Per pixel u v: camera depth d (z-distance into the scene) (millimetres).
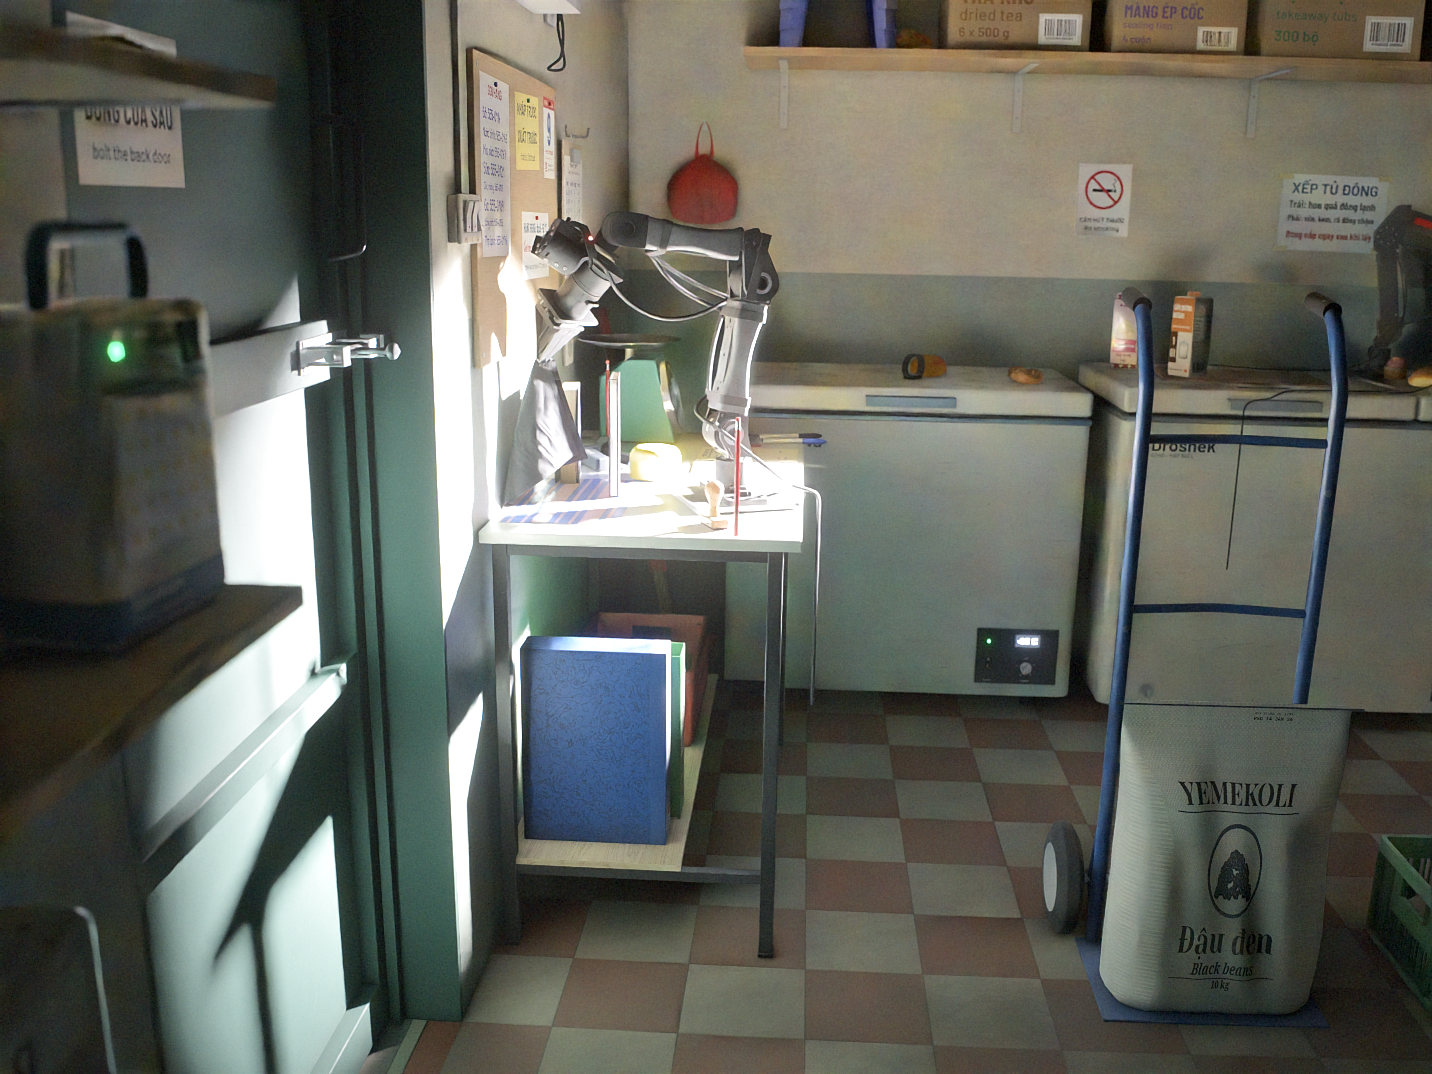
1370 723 3380
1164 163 3639
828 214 3731
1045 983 2211
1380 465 3154
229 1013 1538
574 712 2269
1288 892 2033
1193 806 2034
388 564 1902
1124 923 2095
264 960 1641
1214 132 3610
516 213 2263
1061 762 3122
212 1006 1491
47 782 567
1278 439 2095
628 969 2240
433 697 1948
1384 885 2303
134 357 709
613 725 2271
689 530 2130
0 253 824
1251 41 3341
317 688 1741
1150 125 3617
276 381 1567
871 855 2657
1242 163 3625
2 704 646
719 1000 2155
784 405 3248
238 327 1519
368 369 1834
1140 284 3723
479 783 2167
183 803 1395
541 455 2245
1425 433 3128
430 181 1781
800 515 2248
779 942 2331
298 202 1686
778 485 2492
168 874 1379
